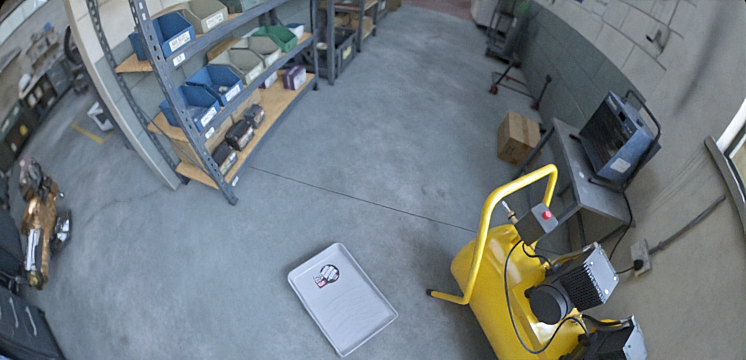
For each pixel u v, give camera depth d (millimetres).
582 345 451
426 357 858
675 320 326
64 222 804
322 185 1299
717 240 225
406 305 985
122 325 685
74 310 586
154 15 582
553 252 1174
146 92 793
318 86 1796
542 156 1632
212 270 968
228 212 1149
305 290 981
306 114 1622
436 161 1472
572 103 1445
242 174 1293
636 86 756
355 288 997
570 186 1285
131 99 670
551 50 1806
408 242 1157
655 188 623
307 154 1414
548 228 535
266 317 892
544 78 1946
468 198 1336
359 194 1288
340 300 963
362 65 2087
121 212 1035
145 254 935
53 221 688
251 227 1119
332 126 1569
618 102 638
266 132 1316
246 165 1204
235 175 1131
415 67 2160
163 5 652
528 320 550
